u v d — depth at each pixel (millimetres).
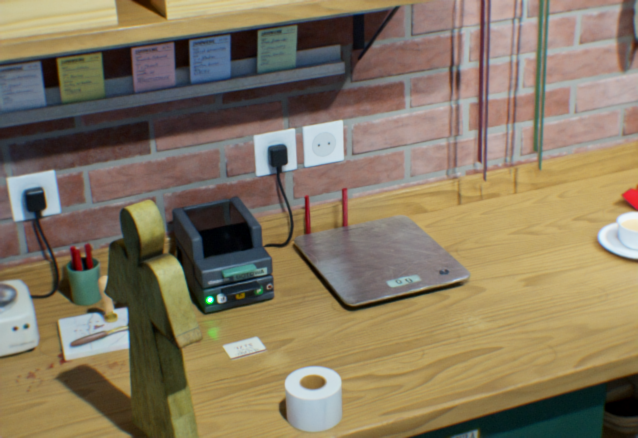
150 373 1499
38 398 1675
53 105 1848
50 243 1959
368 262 1996
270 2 1676
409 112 2137
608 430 2003
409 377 1691
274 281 1988
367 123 2106
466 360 1729
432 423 1624
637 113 2351
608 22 2228
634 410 2055
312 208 2129
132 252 1423
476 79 2163
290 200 2115
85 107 1857
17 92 1803
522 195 2291
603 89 2291
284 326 1843
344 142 2105
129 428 1597
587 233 2119
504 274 1981
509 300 1896
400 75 2095
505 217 2197
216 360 1755
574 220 2173
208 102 1965
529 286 1938
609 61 2269
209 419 1610
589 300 1886
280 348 1781
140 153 1956
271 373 1715
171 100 1911
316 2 1693
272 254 2086
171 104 1939
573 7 2180
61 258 1972
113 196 1968
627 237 2022
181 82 1925
